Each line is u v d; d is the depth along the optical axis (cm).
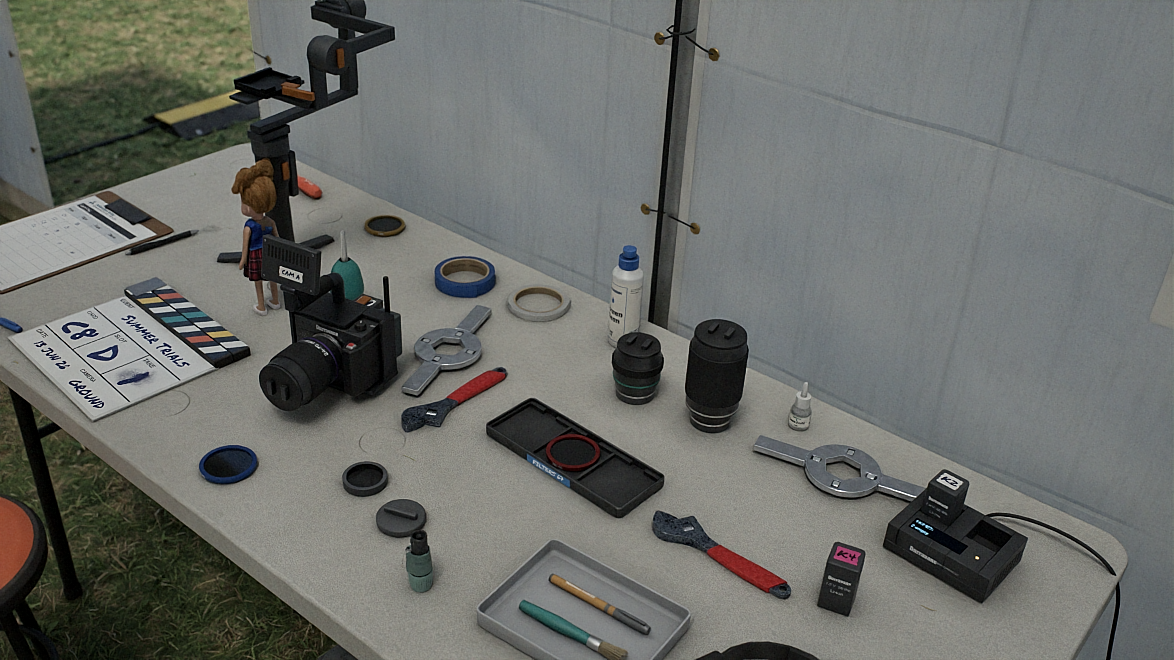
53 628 220.4
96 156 401.9
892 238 161.0
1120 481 153.3
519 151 202.9
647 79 178.2
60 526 217.2
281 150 182.7
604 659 124.8
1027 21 137.3
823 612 132.9
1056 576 139.7
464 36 200.3
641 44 176.3
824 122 160.9
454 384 168.2
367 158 232.5
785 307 178.4
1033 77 139.4
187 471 149.0
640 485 149.6
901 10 146.6
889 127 154.3
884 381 171.7
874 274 165.2
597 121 188.3
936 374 165.1
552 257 208.4
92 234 200.9
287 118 183.9
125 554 238.0
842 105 157.9
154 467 149.3
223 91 459.1
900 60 149.5
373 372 162.4
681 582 135.9
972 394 162.5
